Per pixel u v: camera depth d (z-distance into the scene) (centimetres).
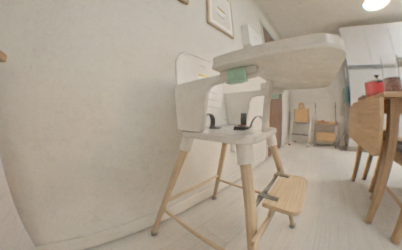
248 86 132.9
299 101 265.8
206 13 88.9
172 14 69.0
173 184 52.4
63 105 37.8
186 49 78.0
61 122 37.4
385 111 37.7
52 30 29.9
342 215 49.9
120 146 54.8
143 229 59.5
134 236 53.3
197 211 79.1
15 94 23.5
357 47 130.9
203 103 41.1
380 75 109.8
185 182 80.9
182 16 74.1
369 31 107.9
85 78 43.1
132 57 56.4
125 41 53.0
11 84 21.9
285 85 47.5
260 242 50.0
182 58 53.6
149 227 61.7
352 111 80.7
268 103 43.2
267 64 27.8
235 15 118.0
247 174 32.8
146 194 63.0
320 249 35.4
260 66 29.5
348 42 140.7
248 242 27.6
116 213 51.3
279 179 45.4
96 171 46.9
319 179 100.3
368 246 23.8
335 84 205.2
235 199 91.2
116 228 49.5
